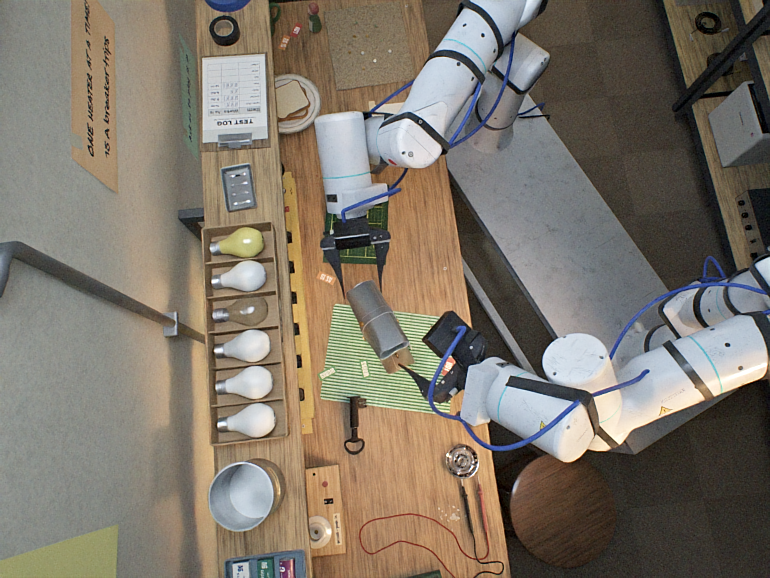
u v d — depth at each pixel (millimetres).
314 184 1619
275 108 1175
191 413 1106
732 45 2234
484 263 2500
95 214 794
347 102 1683
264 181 1135
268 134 1157
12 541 548
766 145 2269
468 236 2530
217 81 1184
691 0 2671
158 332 980
